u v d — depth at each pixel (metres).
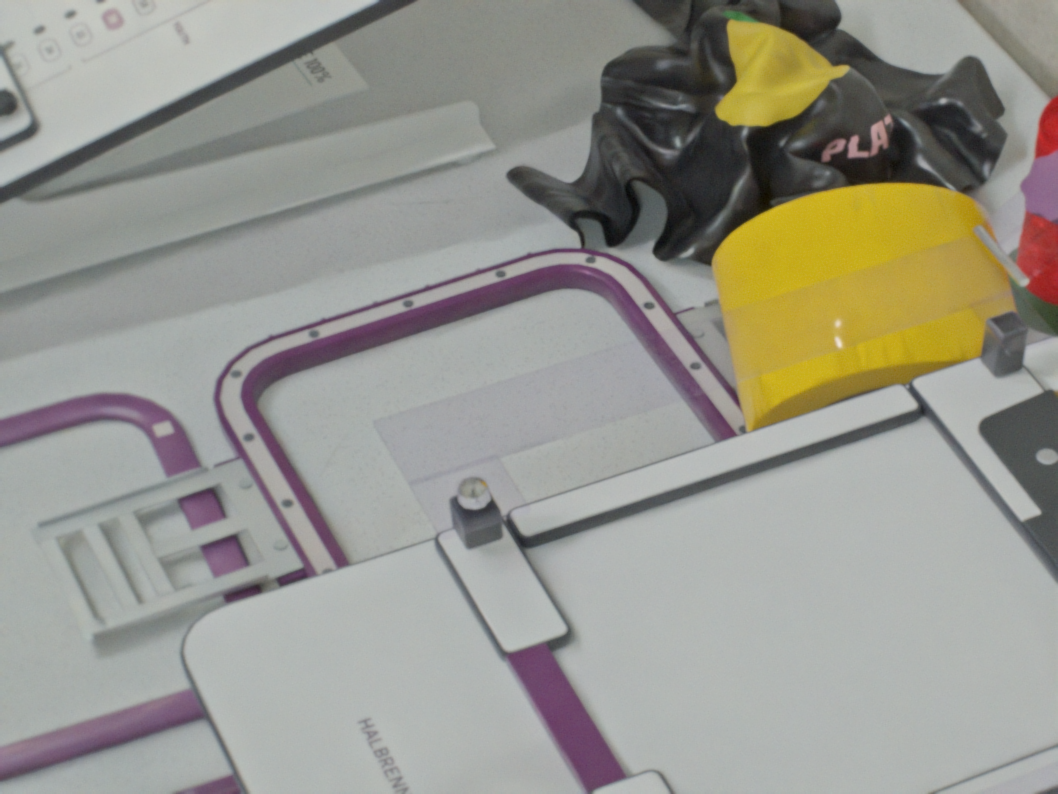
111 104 1.214
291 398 1.247
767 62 1.322
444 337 1.276
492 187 1.353
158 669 1.131
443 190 1.351
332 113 1.395
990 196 1.349
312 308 1.290
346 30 1.217
